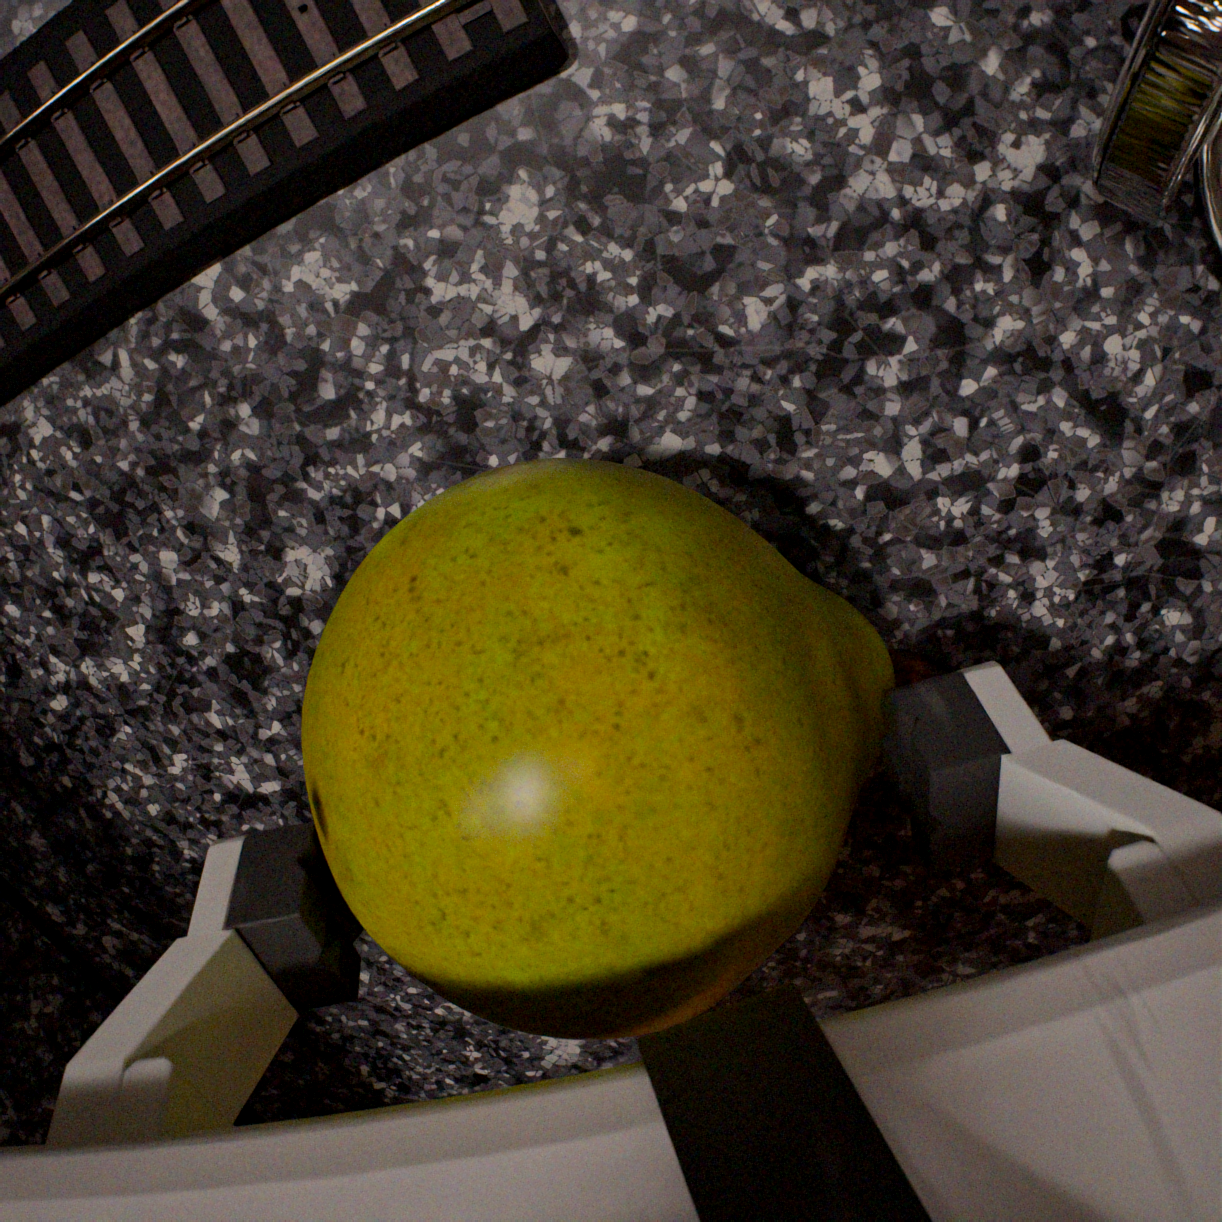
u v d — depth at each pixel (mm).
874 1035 72
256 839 116
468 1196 67
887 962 184
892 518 140
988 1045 68
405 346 135
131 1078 89
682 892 90
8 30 116
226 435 145
